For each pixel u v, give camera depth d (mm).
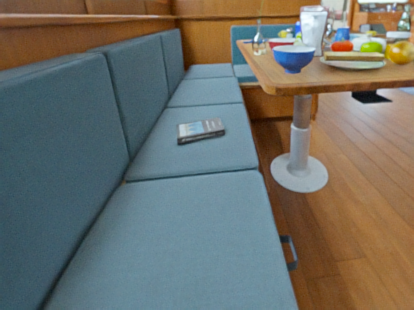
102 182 565
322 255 838
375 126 1777
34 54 482
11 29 432
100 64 599
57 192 413
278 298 354
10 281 318
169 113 1044
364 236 905
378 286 739
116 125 666
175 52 1529
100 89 586
